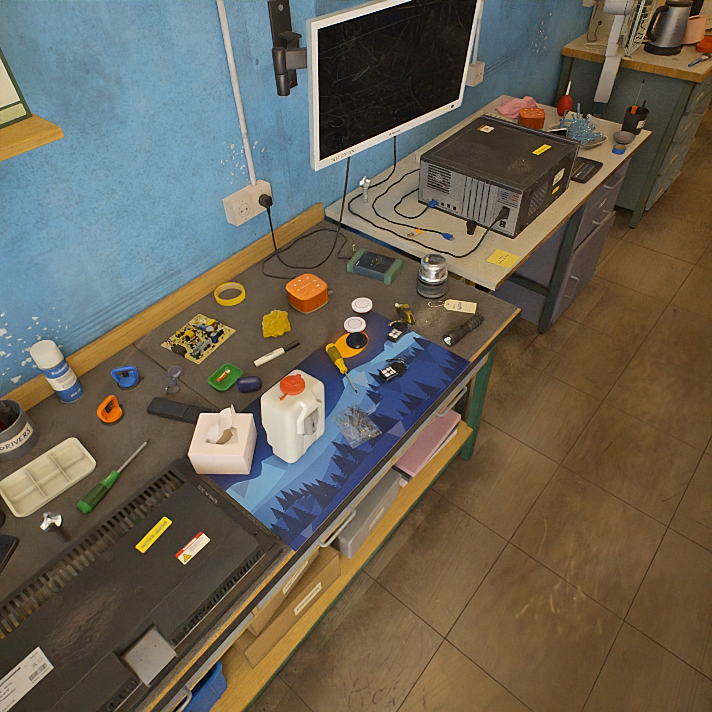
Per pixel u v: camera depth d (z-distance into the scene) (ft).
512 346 8.444
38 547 3.630
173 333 5.022
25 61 3.451
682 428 7.307
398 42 3.891
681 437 7.209
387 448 4.081
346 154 4.201
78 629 3.063
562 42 9.340
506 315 5.068
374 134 4.294
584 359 8.213
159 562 3.309
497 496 6.682
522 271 8.330
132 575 3.261
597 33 9.825
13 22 3.319
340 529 4.172
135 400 4.479
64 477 3.982
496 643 5.555
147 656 3.057
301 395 3.720
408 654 5.504
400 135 6.902
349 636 5.634
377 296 5.308
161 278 5.010
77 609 3.137
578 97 9.852
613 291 9.276
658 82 8.941
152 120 4.261
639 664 5.401
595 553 6.166
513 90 8.743
